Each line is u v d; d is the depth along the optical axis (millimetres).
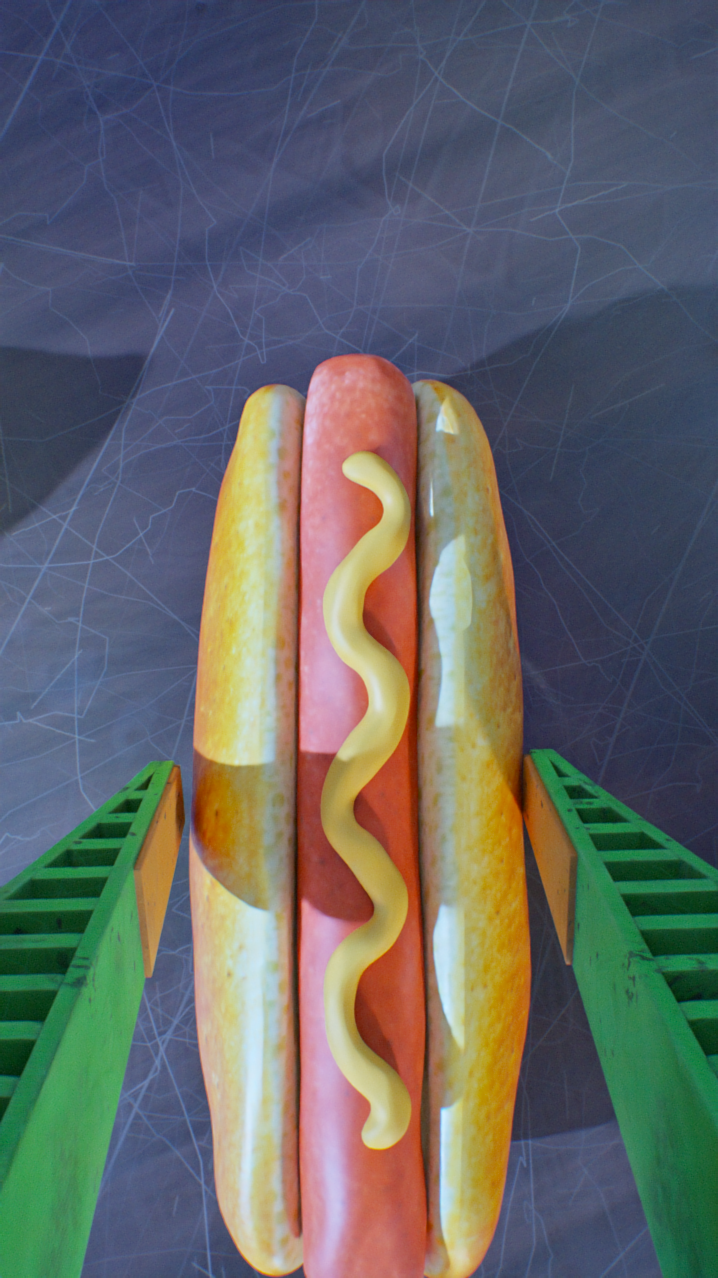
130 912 147
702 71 237
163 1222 209
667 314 230
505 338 230
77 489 225
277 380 228
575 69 237
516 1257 208
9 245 232
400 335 230
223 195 233
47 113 235
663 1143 112
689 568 224
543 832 171
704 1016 112
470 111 236
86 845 157
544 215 233
